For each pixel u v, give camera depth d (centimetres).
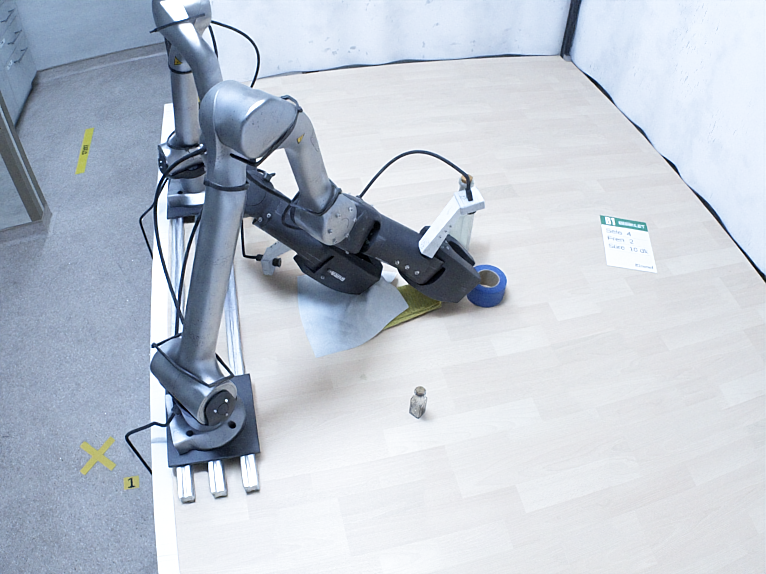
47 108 296.9
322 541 72.3
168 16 70.9
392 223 84.9
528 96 147.0
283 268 104.0
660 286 103.2
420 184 120.5
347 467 79.4
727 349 93.6
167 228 111.0
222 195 58.6
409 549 71.8
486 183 121.4
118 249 220.4
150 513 151.9
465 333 95.2
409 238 86.1
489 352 92.8
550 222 113.8
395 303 95.8
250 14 135.5
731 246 111.4
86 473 158.3
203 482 77.0
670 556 70.1
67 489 154.4
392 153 127.6
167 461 79.1
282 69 151.4
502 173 123.9
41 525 146.0
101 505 152.1
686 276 105.1
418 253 87.2
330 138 131.1
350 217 76.2
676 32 116.3
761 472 77.7
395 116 137.9
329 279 92.2
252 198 83.0
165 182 112.4
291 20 141.0
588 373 90.3
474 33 155.0
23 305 200.2
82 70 325.6
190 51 72.8
